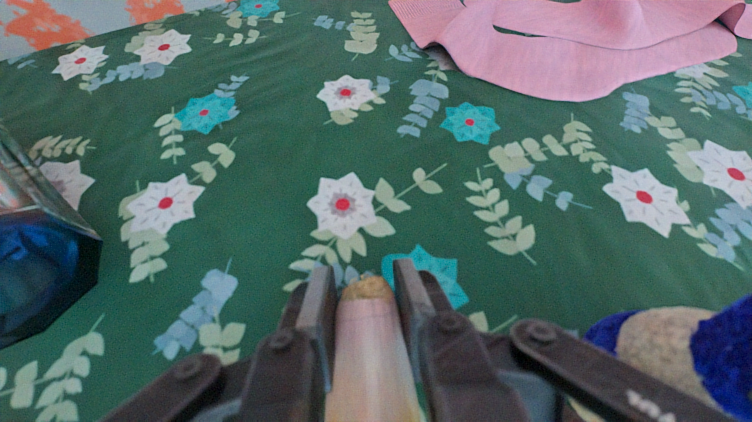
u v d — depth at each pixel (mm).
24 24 203
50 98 189
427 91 188
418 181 152
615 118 174
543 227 138
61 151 166
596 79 188
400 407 81
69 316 120
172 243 136
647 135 167
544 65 197
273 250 134
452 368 54
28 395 106
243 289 125
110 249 135
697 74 195
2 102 188
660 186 149
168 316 120
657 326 72
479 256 132
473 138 167
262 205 146
